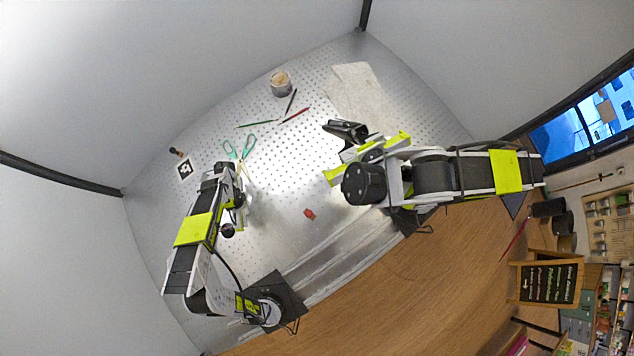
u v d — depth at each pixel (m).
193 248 0.281
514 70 0.384
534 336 1.091
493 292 1.361
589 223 0.797
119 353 0.236
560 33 0.148
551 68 0.247
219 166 0.492
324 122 0.759
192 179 0.718
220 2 0.407
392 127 0.751
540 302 0.874
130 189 0.711
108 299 0.345
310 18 0.667
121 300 0.399
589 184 0.771
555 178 1.300
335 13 0.705
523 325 1.012
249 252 0.660
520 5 0.212
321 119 0.762
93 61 0.247
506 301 1.310
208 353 0.541
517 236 1.443
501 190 0.222
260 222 0.682
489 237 1.493
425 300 1.398
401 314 1.380
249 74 0.760
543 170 1.483
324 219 0.683
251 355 1.300
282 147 0.740
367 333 1.351
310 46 0.824
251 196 0.702
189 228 0.316
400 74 0.813
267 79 0.809
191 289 0.219
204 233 0.302
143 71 0.417
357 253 0.657
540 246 1.419
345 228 0.659
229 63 0.643
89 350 0.141
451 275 1.436
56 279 0.171
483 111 0.608
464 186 0.231
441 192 0.222
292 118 0.765
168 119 0.650
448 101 0.749
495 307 1.317
